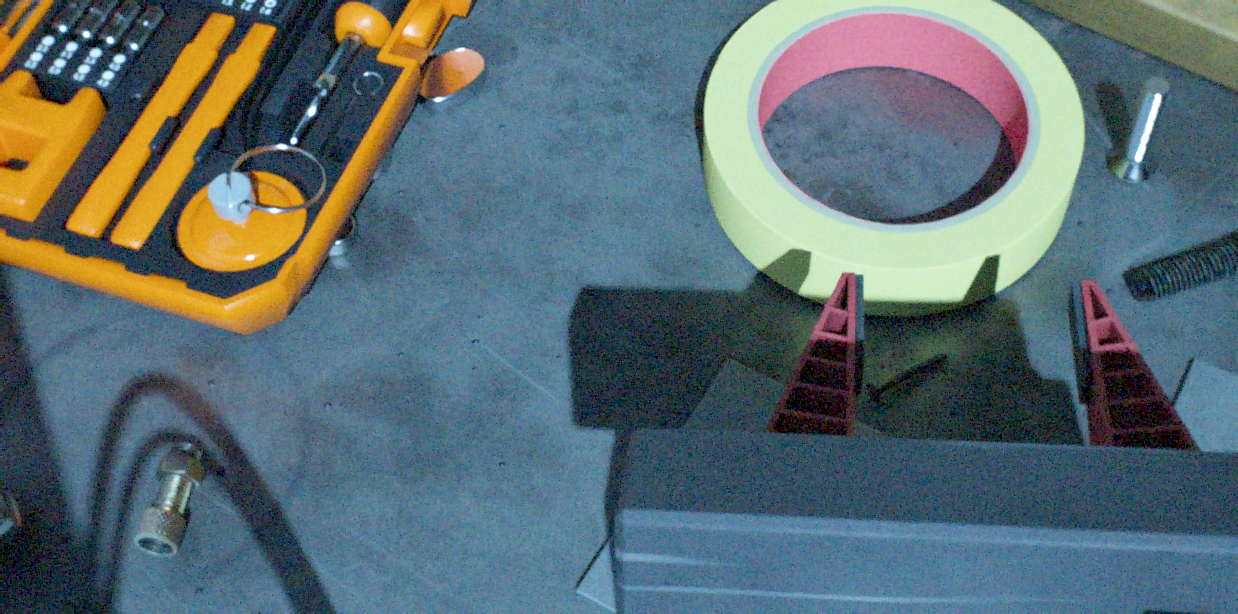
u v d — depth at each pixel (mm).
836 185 563
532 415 522
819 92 582
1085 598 272
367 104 543
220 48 566
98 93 557
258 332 539
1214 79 578
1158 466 283
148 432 522
